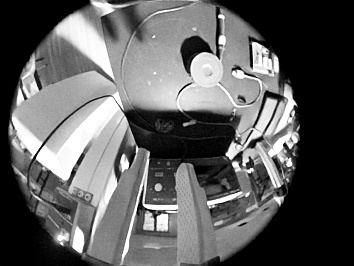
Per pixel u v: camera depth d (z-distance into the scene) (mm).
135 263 659
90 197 109
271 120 145
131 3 118
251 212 2521
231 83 132
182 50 111
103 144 215
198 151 280
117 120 299
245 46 66
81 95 432
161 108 192
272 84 86
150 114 204
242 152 280
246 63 91
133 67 138
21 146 307
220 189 186
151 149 285
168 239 2793
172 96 172
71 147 622
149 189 214
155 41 104
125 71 143
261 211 1612
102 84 635
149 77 150
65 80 368
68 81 386
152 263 736
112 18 65
